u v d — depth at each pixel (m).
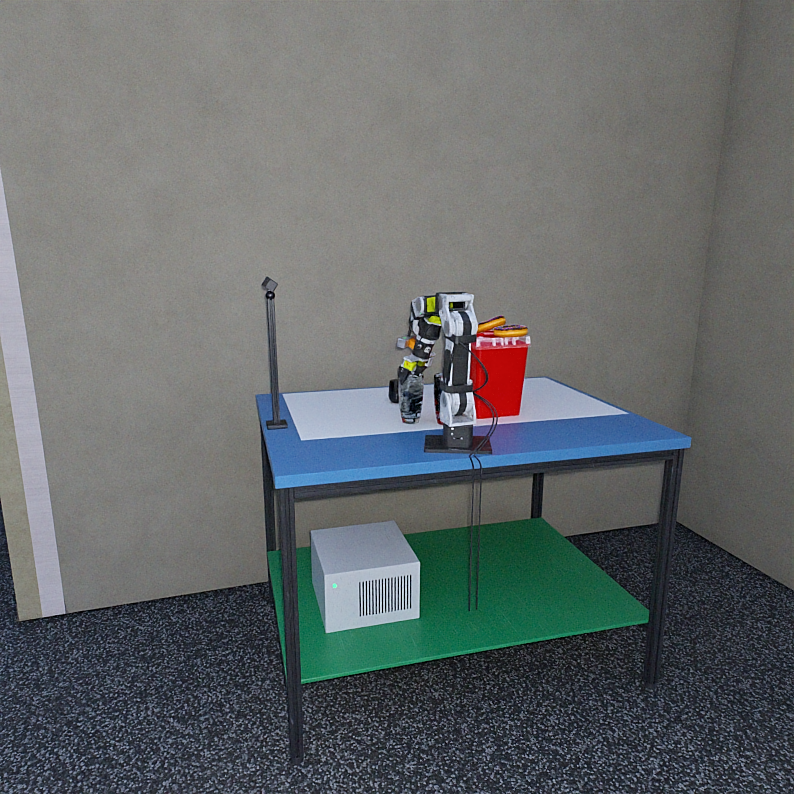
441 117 2.371
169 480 2.394
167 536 2.443
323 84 2.226
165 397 2.318
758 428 2.659
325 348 2.449
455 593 2.125
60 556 2.345
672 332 2.902
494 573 2.251
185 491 2.422
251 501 2.508
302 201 2.296
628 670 2.105
